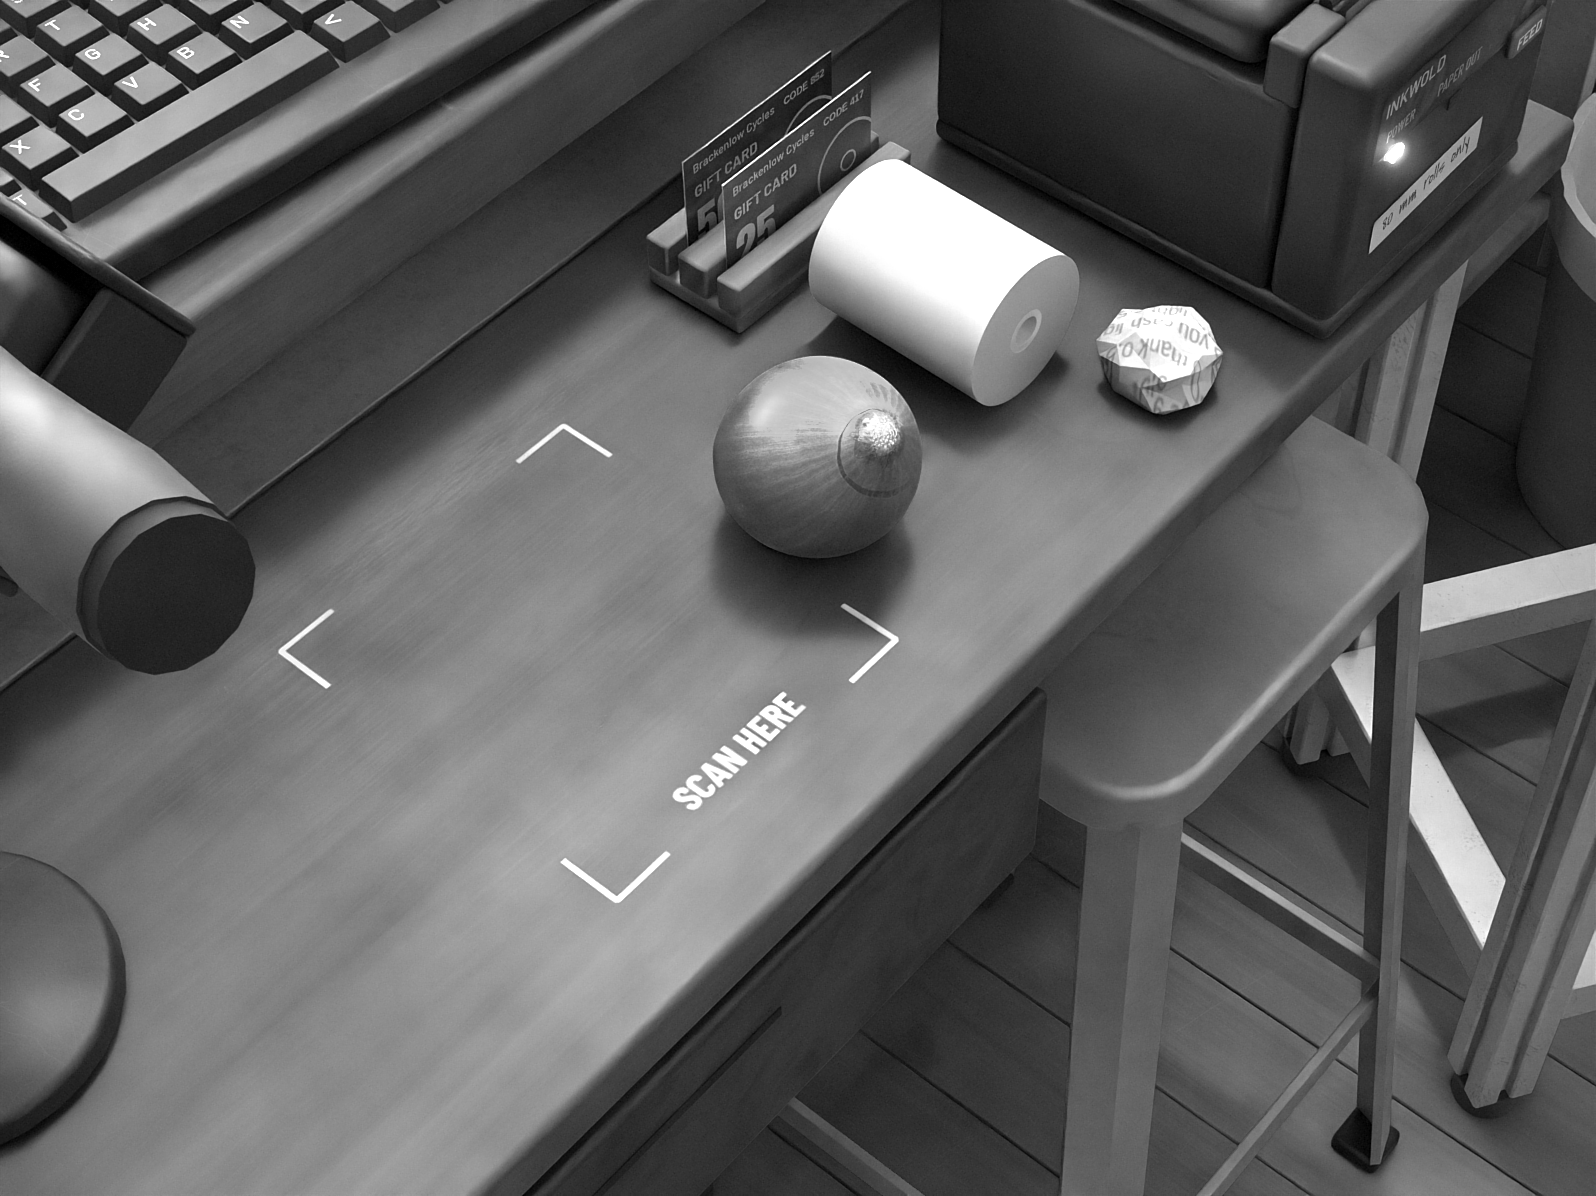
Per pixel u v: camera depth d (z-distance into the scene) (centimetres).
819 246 97.9
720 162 100.5
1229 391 99.1
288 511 96.0
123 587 48.2
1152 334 96.9
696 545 94.6
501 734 89.3
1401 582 116.2
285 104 89.2
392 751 88.9
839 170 103.7
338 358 101.0
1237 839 178.0
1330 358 100.3
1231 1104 165.1
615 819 86.9
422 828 86.8
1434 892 161.1
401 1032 81.9
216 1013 82.4
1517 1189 161.1
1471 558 193.7
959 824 93.7
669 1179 89.2
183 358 86.3
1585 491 188.3
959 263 95.2
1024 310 95.9
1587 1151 162.6
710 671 90.9
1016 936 173.3
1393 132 94.2
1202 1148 163.2
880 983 95.6
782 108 102.0
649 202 106.5
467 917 84.6
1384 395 152.2
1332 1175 161.9
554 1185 82.2
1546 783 141.6
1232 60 95.3
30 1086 79.4
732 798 87.4
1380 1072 152.3
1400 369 150.8
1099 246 104.4
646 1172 87.2
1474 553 194.0
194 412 88.1
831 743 88.8
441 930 84.3
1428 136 97.4
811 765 88.2
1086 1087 120.7
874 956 93.7
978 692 90.1
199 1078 80.9
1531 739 183.0
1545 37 195.2
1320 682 172.0
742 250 101.1
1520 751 182.4
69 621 49.1
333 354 101.2
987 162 107.7
